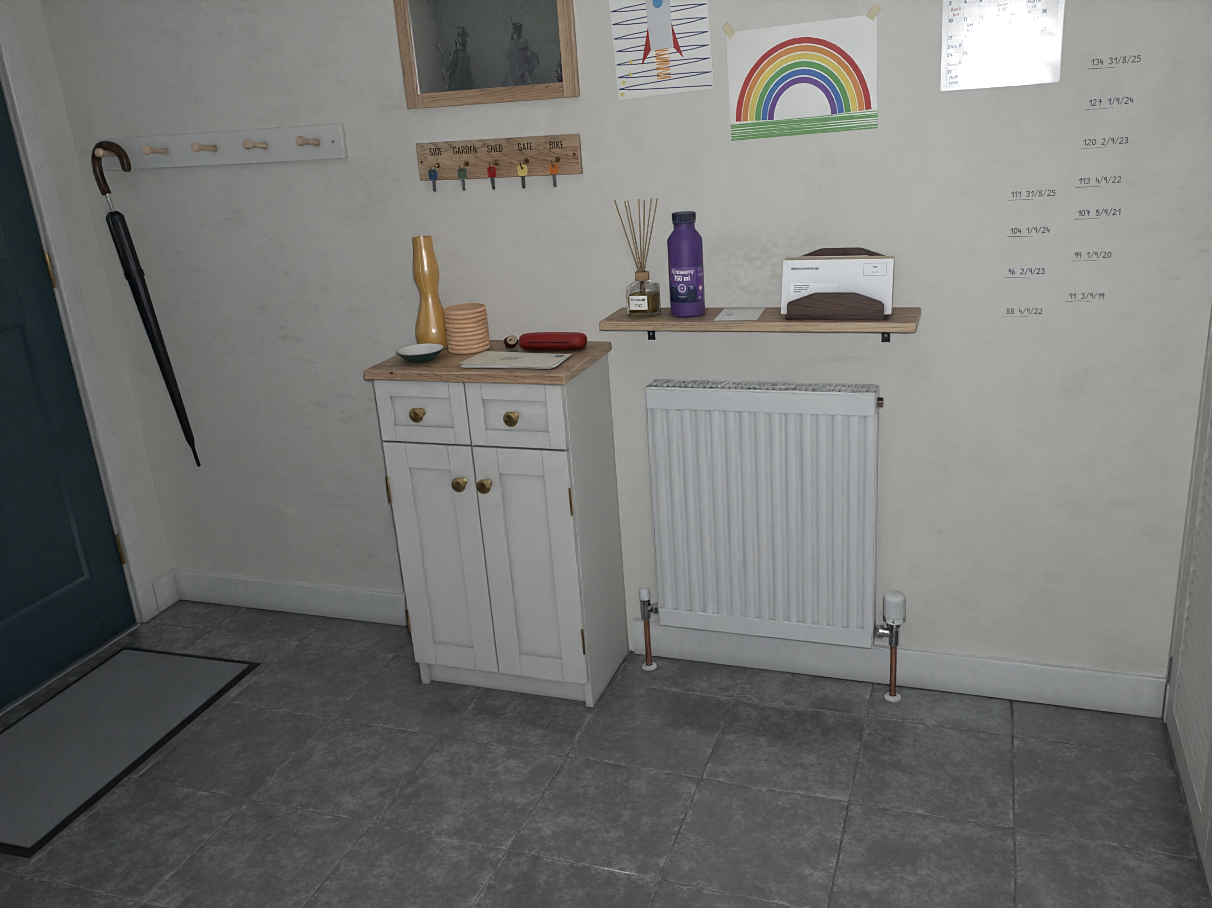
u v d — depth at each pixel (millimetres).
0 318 2551
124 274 2726
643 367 2393
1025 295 2064
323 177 2510
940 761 2154
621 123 2222
